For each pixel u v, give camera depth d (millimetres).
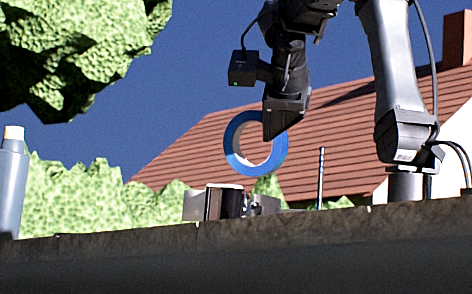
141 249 130
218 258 115
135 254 130
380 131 1902
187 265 118
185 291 115
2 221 3024
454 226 92
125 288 124
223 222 1917
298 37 2261
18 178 3048
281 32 2274
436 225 94
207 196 2098
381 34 1946
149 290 120
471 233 89
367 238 99
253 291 106
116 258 132
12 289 147
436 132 1872
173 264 120
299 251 105
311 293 99
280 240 109
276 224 1798
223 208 2083
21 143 3078
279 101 2297
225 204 2082
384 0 1965
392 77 1911
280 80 2299
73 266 139
